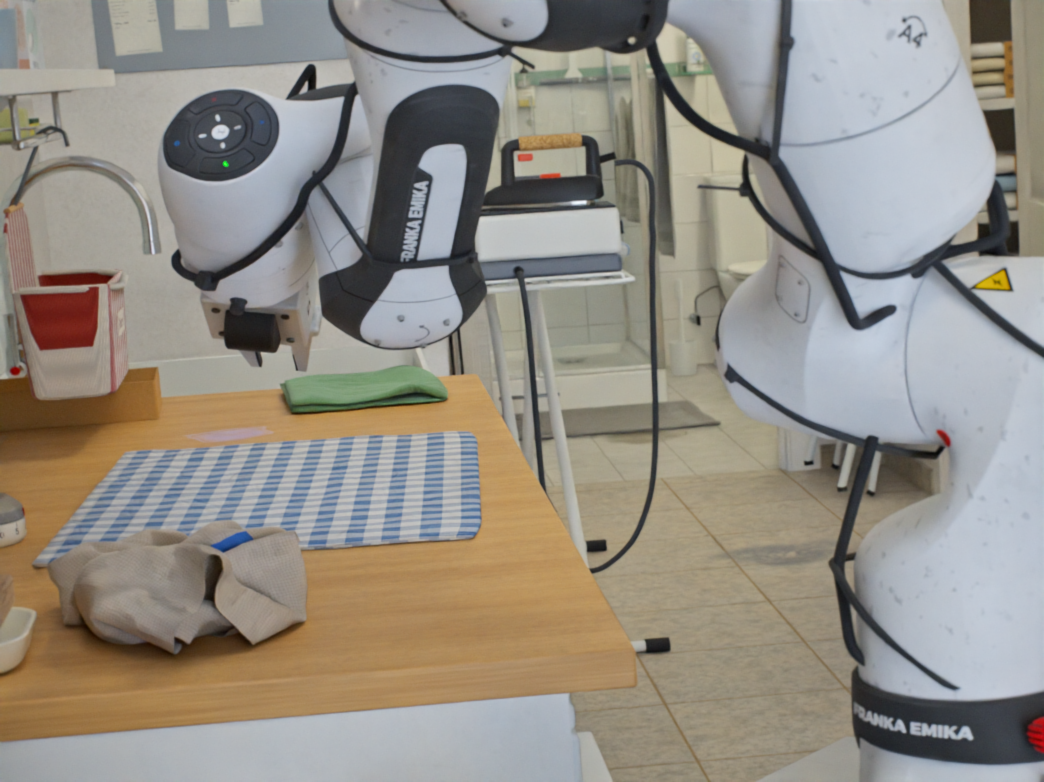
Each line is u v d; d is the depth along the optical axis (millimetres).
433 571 1644
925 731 1114
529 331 3966
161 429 2391
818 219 1017
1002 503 1077
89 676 1413
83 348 2251
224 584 1468
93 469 2170
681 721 3877
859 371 1095
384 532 1771
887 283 1086
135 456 2202
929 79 971
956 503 1085
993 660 1103
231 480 2049
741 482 5949
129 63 3794
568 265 4031
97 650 1477
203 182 1269
